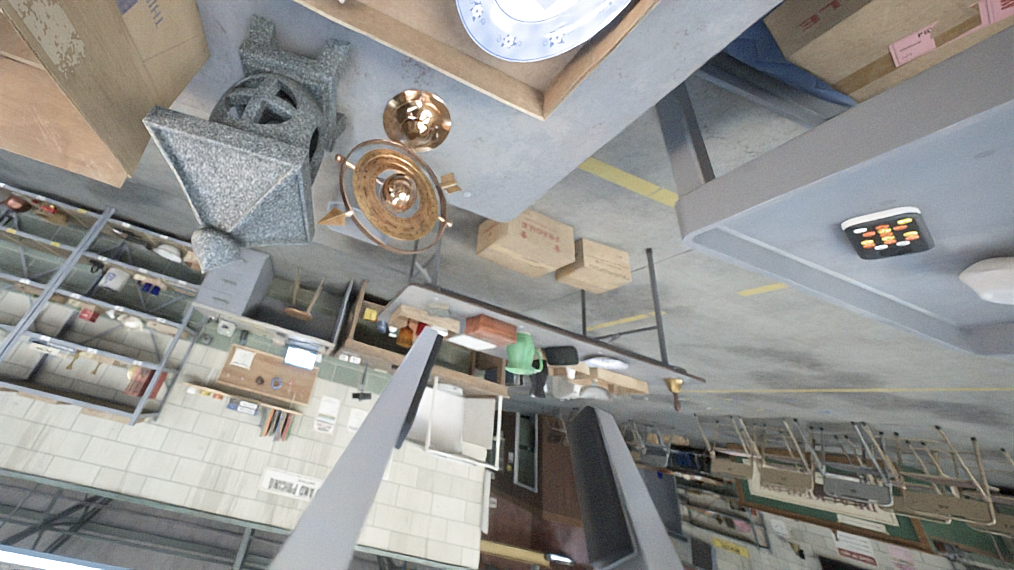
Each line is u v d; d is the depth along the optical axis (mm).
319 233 2505
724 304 2031
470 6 356
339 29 447
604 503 58
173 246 3218
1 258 3098
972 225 429
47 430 2701
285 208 398
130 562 7416
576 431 76
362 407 3397
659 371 1388
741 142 1122
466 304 1238
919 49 524
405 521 3095
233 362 3231
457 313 1353
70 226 3364
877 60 548
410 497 3184
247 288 2903
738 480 5768
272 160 337
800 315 1940
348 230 1685
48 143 424
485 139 549
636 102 438
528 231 1611
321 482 3043
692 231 487
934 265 501
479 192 669
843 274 564
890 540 4222
